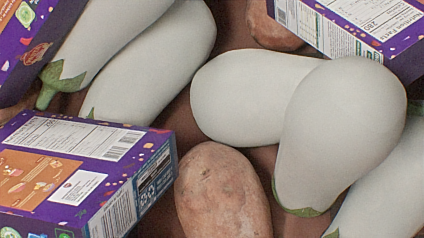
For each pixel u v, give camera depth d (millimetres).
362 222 701
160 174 680
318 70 629
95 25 695
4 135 708
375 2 695
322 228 757
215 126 734
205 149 731
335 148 613
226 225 704
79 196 624
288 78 711
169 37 738
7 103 729
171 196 769
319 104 612
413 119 712
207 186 712
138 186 652
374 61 632
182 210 719
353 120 603
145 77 739
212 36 764
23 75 707
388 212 698
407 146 702
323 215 761
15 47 680
